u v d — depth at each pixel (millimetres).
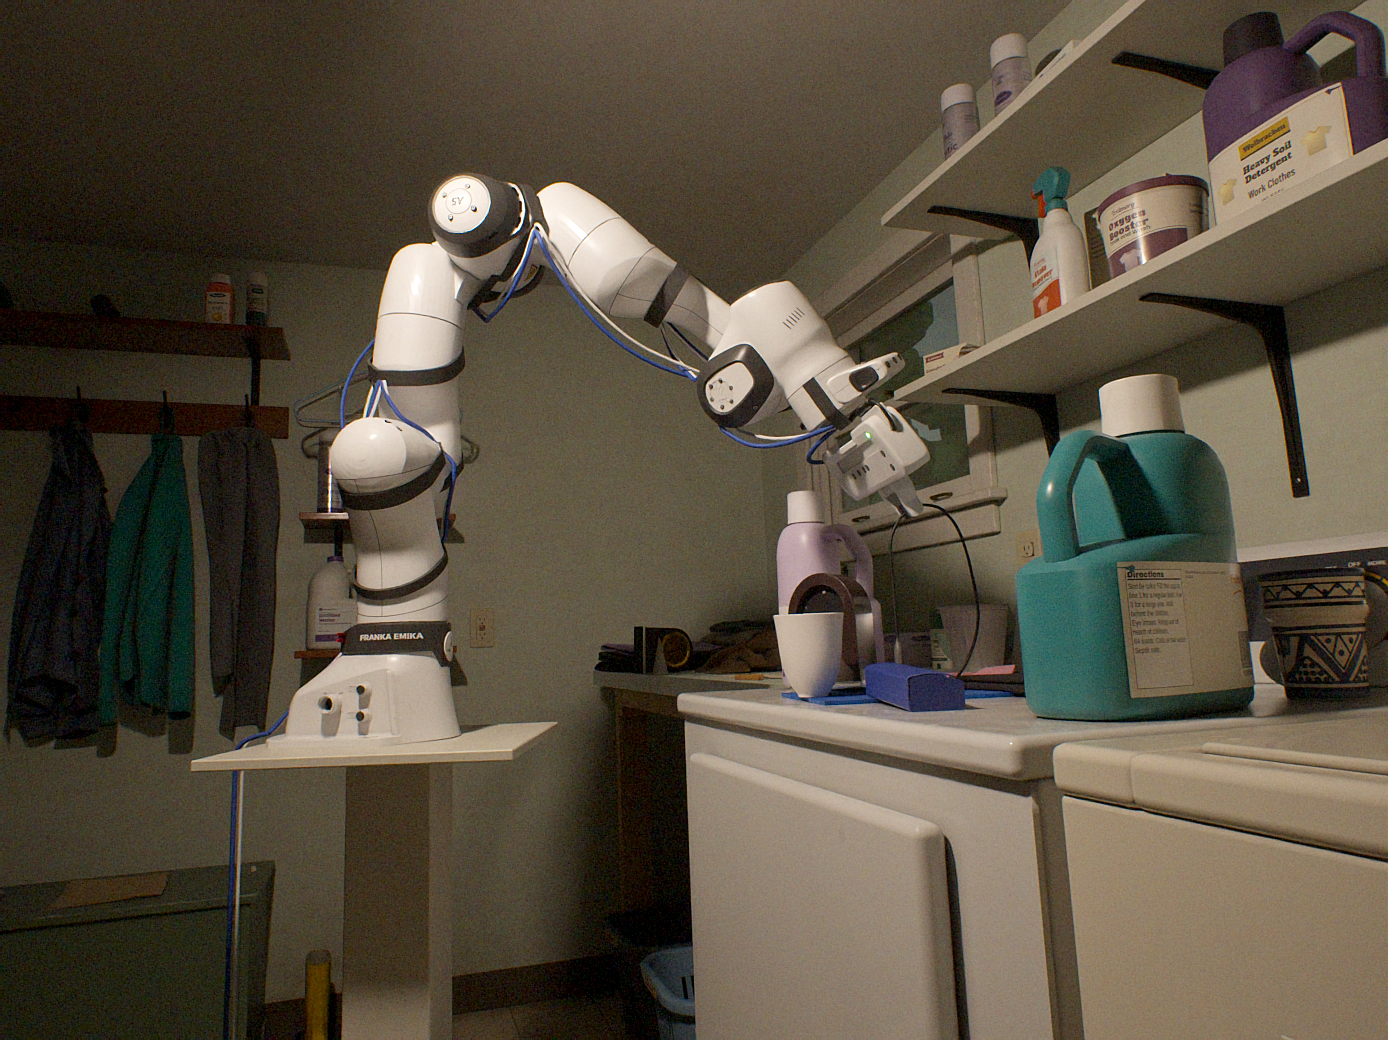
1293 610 805
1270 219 1002
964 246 1958
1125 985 511
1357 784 393
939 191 1640
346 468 1049
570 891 2642
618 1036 2320
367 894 1047
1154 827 493
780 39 1760
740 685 1554
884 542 2260
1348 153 974
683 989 2193
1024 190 1648
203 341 2444
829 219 2524
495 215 1101
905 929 689
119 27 1660
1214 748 504
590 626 2780
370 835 1057
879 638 1233
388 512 1078
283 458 2585
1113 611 681
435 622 1113
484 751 953
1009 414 1838
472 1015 2488
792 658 1012
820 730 865
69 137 1999
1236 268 1137
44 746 2305
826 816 813
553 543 2784
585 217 1129
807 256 2729
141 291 2538
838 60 1830
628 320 2973
